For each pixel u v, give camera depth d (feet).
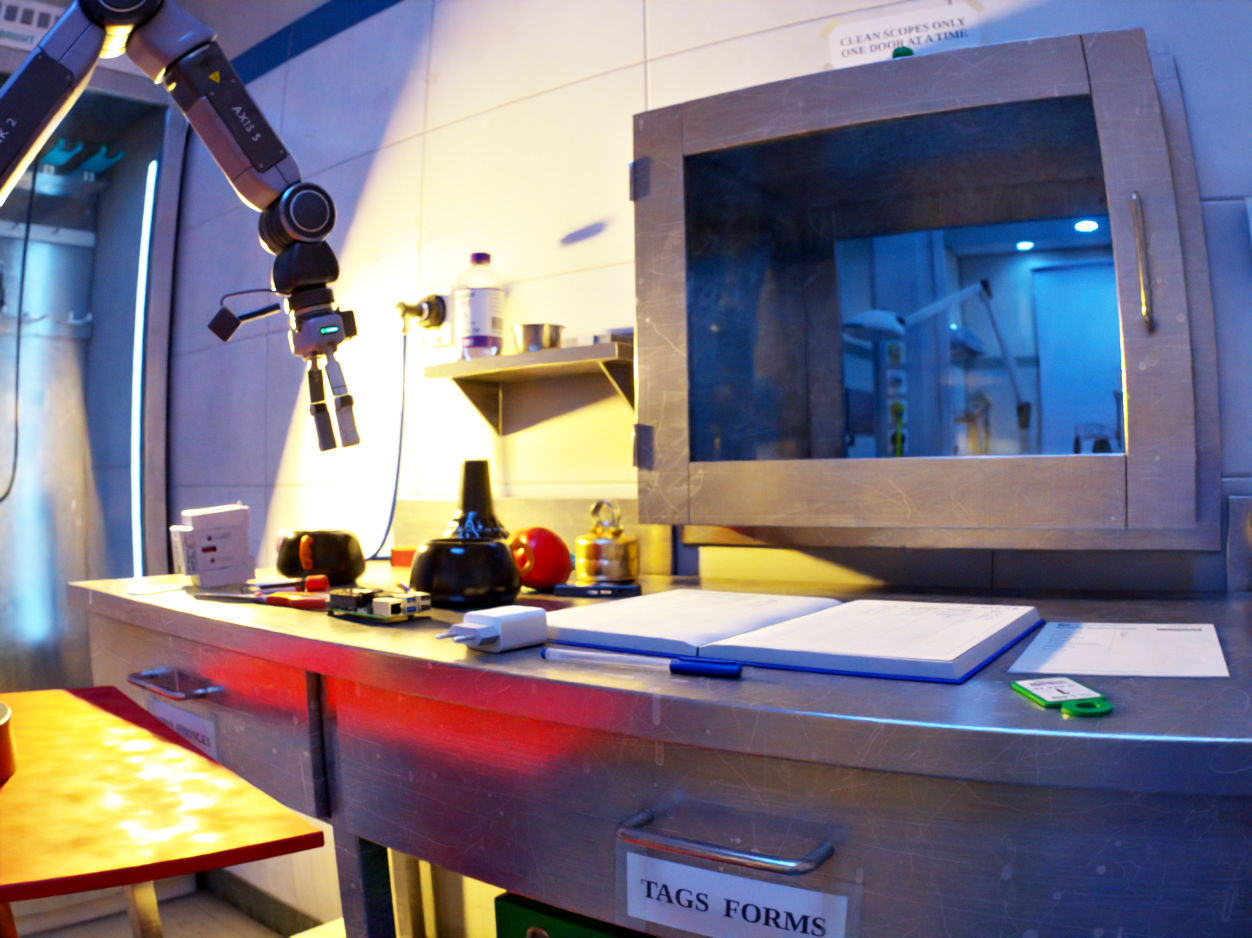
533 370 4.113
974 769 1.415
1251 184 2.644
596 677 1.927
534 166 4.502
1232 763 1.163
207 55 2.335
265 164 2.487
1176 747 1.220
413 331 4.984
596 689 1.851
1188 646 1.866
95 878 1.481
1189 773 1.204
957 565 3.348
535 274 4.494
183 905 6.233
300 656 2.417
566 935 2.554
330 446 2.771
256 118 2.465
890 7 3.426
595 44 4.287
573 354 3.845
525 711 1.958
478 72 4.736
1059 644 2.040
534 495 4.498
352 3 5.417
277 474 5.723
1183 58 2.747
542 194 4.471
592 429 4.301
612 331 4.236
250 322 5.930
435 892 4.964
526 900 2.702
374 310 5.175
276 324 5.745
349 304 5.307
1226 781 1.166
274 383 5.747
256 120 2.465
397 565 4.459
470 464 3.647
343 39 5.448
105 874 1.497
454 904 4.879
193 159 6.525
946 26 3.290
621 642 2.237
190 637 2.777
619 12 4.205
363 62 5.313
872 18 3.475
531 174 4.512
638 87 4.146
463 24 4.813
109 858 1.562
